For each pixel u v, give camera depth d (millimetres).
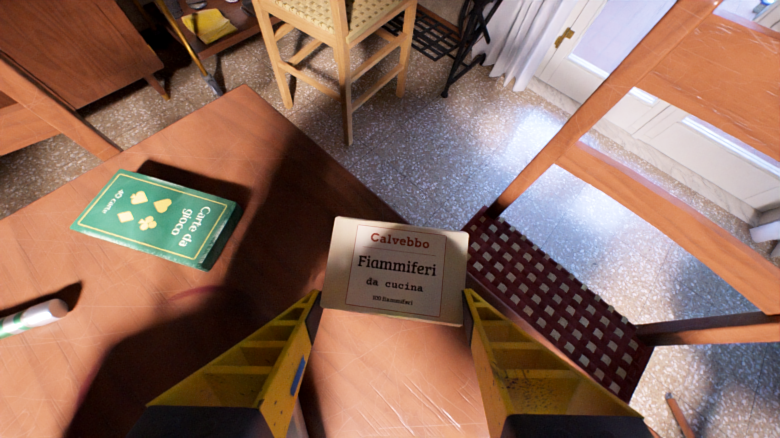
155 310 179
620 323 503
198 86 1273
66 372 162
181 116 1195
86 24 847
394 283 141
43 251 189
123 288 183
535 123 1325
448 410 168
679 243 375
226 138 239
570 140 370
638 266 1053
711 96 270
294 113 1246
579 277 1018
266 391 90
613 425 76
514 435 76
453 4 1422
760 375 920
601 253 1065
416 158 1190
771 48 228
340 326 183
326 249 204
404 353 179
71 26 827
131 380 163
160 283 186
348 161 1159
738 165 1135
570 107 1381
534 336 189
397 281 142
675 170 1258
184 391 95
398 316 138
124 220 185
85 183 212
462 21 1078
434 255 144
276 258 199
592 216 1131
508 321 115
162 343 172
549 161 409
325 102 1287
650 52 268
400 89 1286
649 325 485
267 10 879
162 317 178
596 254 1062
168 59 1331
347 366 174
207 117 247
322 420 161
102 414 155
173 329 175
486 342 105
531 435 75
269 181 224
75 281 183
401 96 1322
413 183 1137
